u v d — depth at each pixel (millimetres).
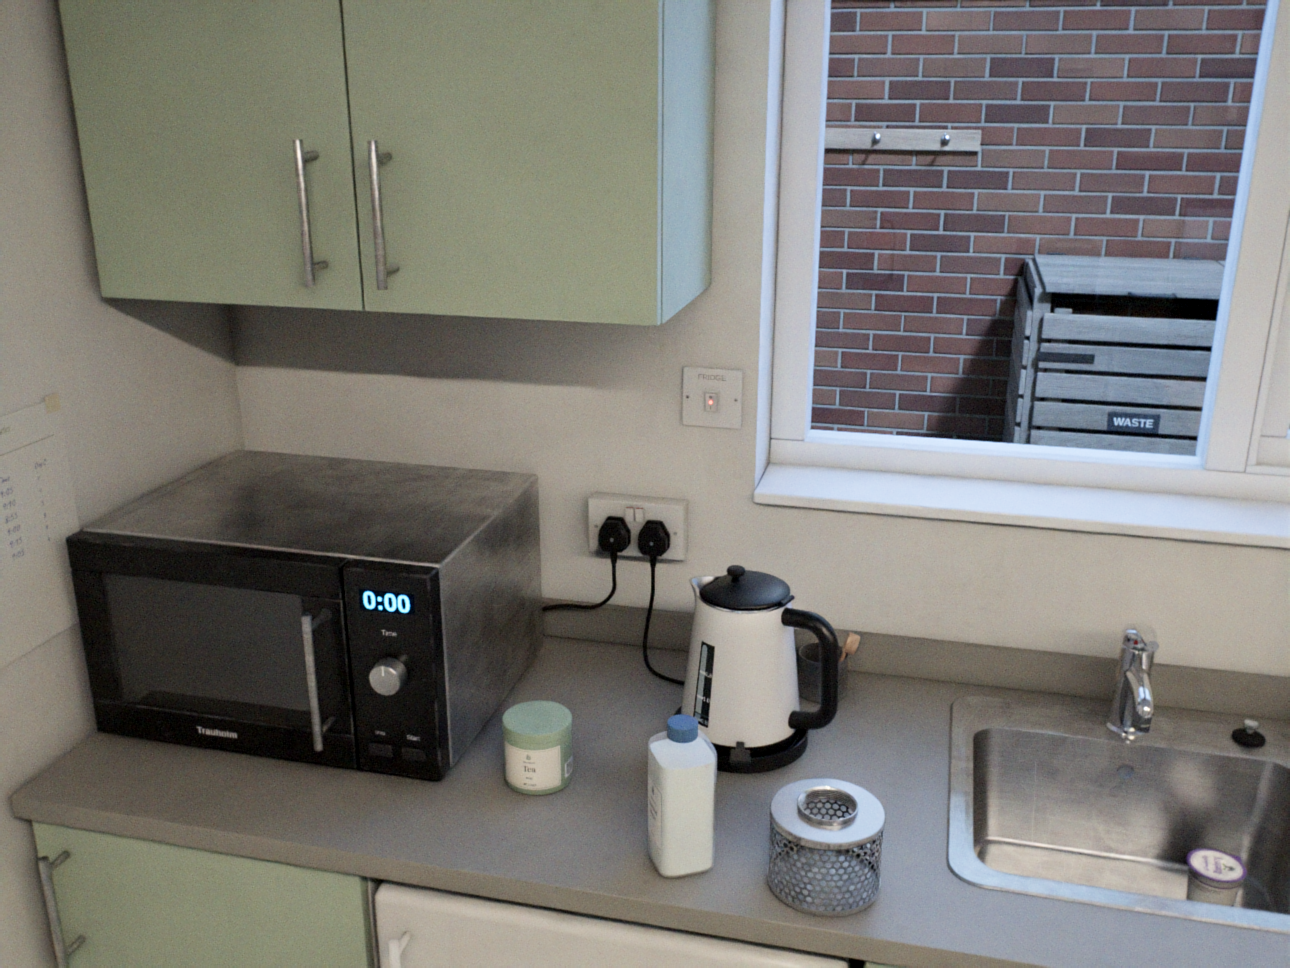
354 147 1406
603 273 1381
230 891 1460
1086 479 1762
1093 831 1634
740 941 1324
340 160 1415
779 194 1740
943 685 1747
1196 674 1664
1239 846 1591
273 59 1396
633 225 1355
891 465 1826
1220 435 1697
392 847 1377
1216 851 1536
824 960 1296
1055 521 1643
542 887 1318
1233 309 1641
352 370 1850
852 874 1332
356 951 1441
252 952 1484
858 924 1255
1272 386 1676
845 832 1252
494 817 1433
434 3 1330
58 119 1484
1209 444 1705
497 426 1821
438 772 1476
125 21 1425
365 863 1368
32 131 1444
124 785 1495
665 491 1788
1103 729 1625
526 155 1360
